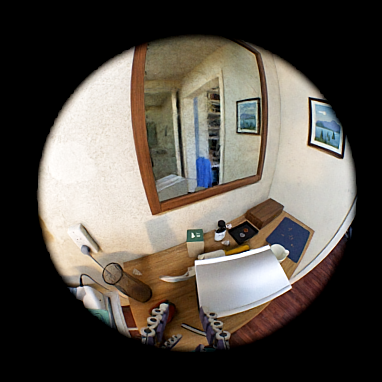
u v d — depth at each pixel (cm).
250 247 46.0
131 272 35.6
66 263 22.4
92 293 17.4
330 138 25.2
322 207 39.3
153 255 44.5
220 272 20.1
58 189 16.7
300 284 67.5
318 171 38.7
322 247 37.5
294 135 46.1
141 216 35.6
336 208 29.8
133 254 40.6
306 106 30.1
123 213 31.9
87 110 14.3
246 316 19.8
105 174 24.7
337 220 28.9
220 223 46.5
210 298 15.2
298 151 47.5
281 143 56.3
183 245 50.0
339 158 23.8
